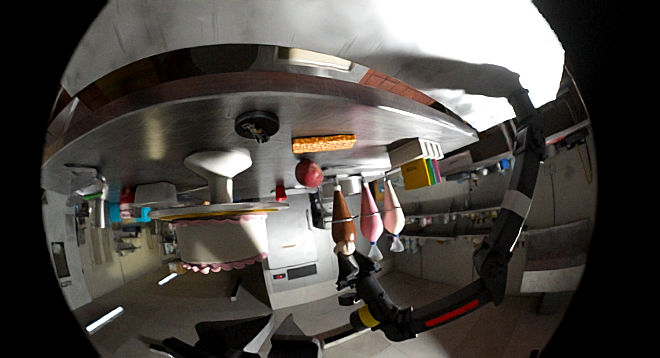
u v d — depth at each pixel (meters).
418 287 2.233
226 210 0.184
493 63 0.099
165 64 0.373
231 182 0.483
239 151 0.287
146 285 2.245
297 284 2.550
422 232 2.535
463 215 1.673
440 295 1.744
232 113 0.173
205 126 0.181
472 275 1.521
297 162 0.418
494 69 0.109
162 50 0.068
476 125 0.310
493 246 0.169
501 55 0.078
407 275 2.821
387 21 0.092
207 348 0.058
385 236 3.316
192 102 0.131
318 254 2.784
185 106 0.132
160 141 0.173
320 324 1.841
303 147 0.288
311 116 0.216
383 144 0.366
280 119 0.211
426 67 0.146
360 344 1.302
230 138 0.232
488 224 1.412
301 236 2.119
